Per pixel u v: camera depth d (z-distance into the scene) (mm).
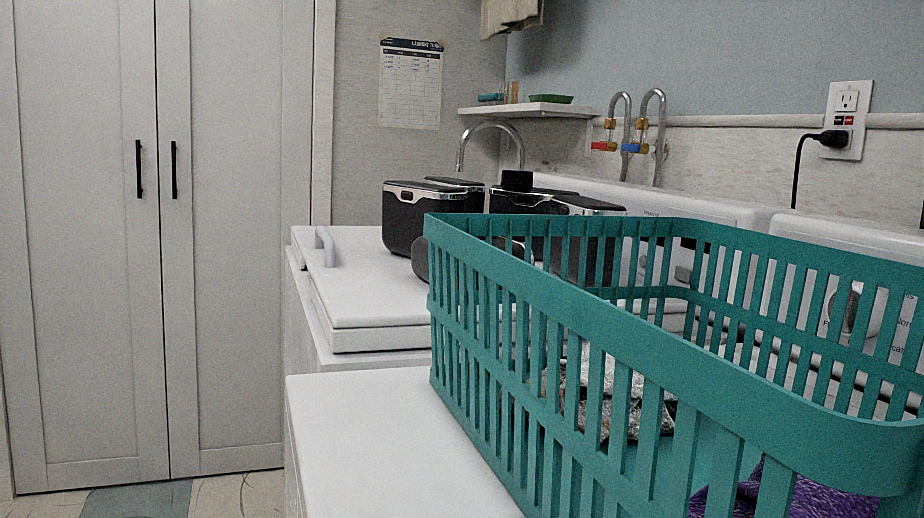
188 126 1778
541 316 356
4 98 1613
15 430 1782
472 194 1081
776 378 563
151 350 1866
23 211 1680
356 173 1968
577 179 1241
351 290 776
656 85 1303
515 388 397
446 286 527
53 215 1714
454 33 1981
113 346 1835
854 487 174
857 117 861
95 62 1674
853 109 864
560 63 1702
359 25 1880
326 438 487
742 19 1071
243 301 1936
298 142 1888
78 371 1816
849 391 494
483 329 447
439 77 1992
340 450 469
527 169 1908
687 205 916
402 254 1003
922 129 779
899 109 808
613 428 287
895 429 170
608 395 495
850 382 493
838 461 176
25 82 1629
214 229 1865
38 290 1738
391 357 677
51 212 1711
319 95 1870
